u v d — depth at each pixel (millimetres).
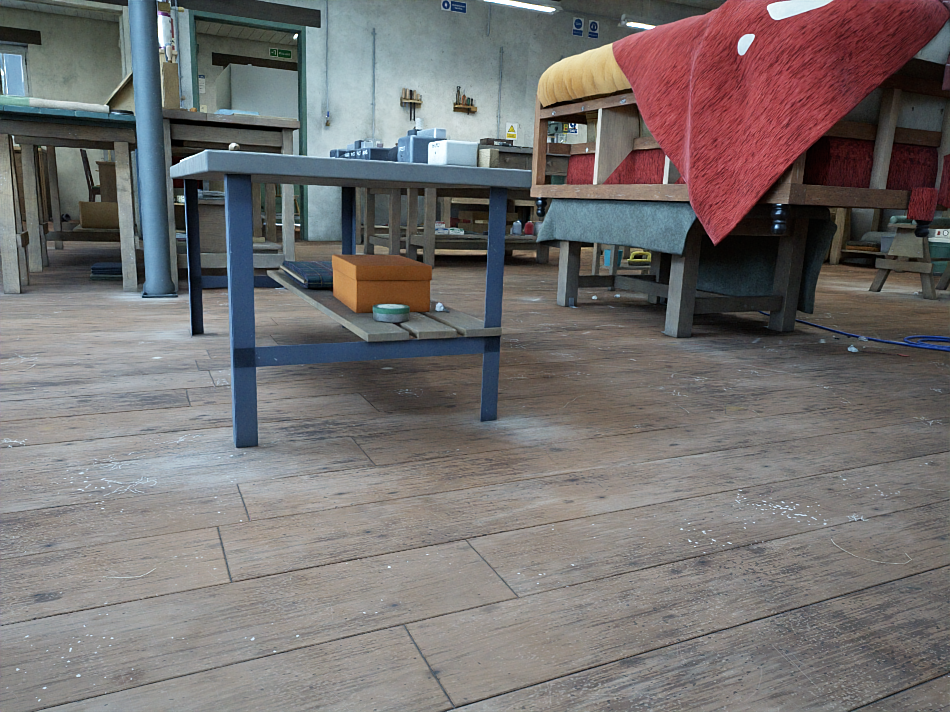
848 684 768
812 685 764
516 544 1048
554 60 8378
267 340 2411
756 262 3280
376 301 1706
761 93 2180
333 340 2455
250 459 1336
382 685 735
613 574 975
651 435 1573
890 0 2056
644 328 2958
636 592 932
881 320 3456
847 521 1176
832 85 2053
